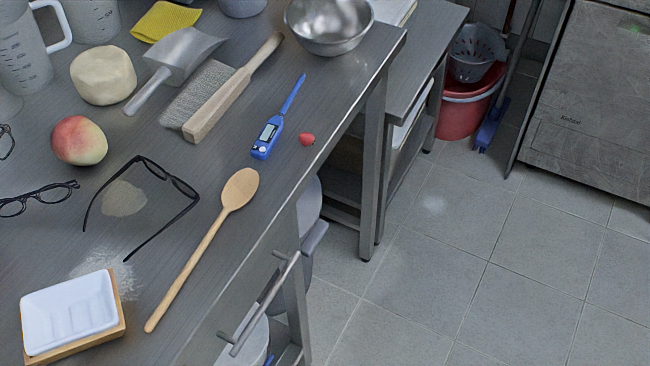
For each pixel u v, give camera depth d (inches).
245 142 39.00
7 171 37.88
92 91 40.07
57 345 28.66
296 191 36.87
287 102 40.50
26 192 36.81
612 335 67.37
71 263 33.62
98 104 41.11
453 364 65.66
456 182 81.22
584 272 72.35
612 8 57.77
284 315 69.66
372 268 73.27
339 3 44.96
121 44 45.42
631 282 71.40
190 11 47.35
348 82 42.33
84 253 34.01
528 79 93.47
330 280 72.36
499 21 93.93
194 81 41.25
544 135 73.56
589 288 71.04
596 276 71.99
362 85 42.11
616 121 66.83
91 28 46.70
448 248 74.81
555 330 67.86
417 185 81.03
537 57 95.35
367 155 57.50
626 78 62.41
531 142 75.42
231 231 34.73
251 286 37.28
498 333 67.77
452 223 77.11
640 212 77.59
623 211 77.73
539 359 65.82
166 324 31.22
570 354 66.12
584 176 75.25
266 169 37.55
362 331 68.24
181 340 30.66
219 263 33.42
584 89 65.82
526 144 76.06
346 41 40.77
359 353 66.64
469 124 83.53
